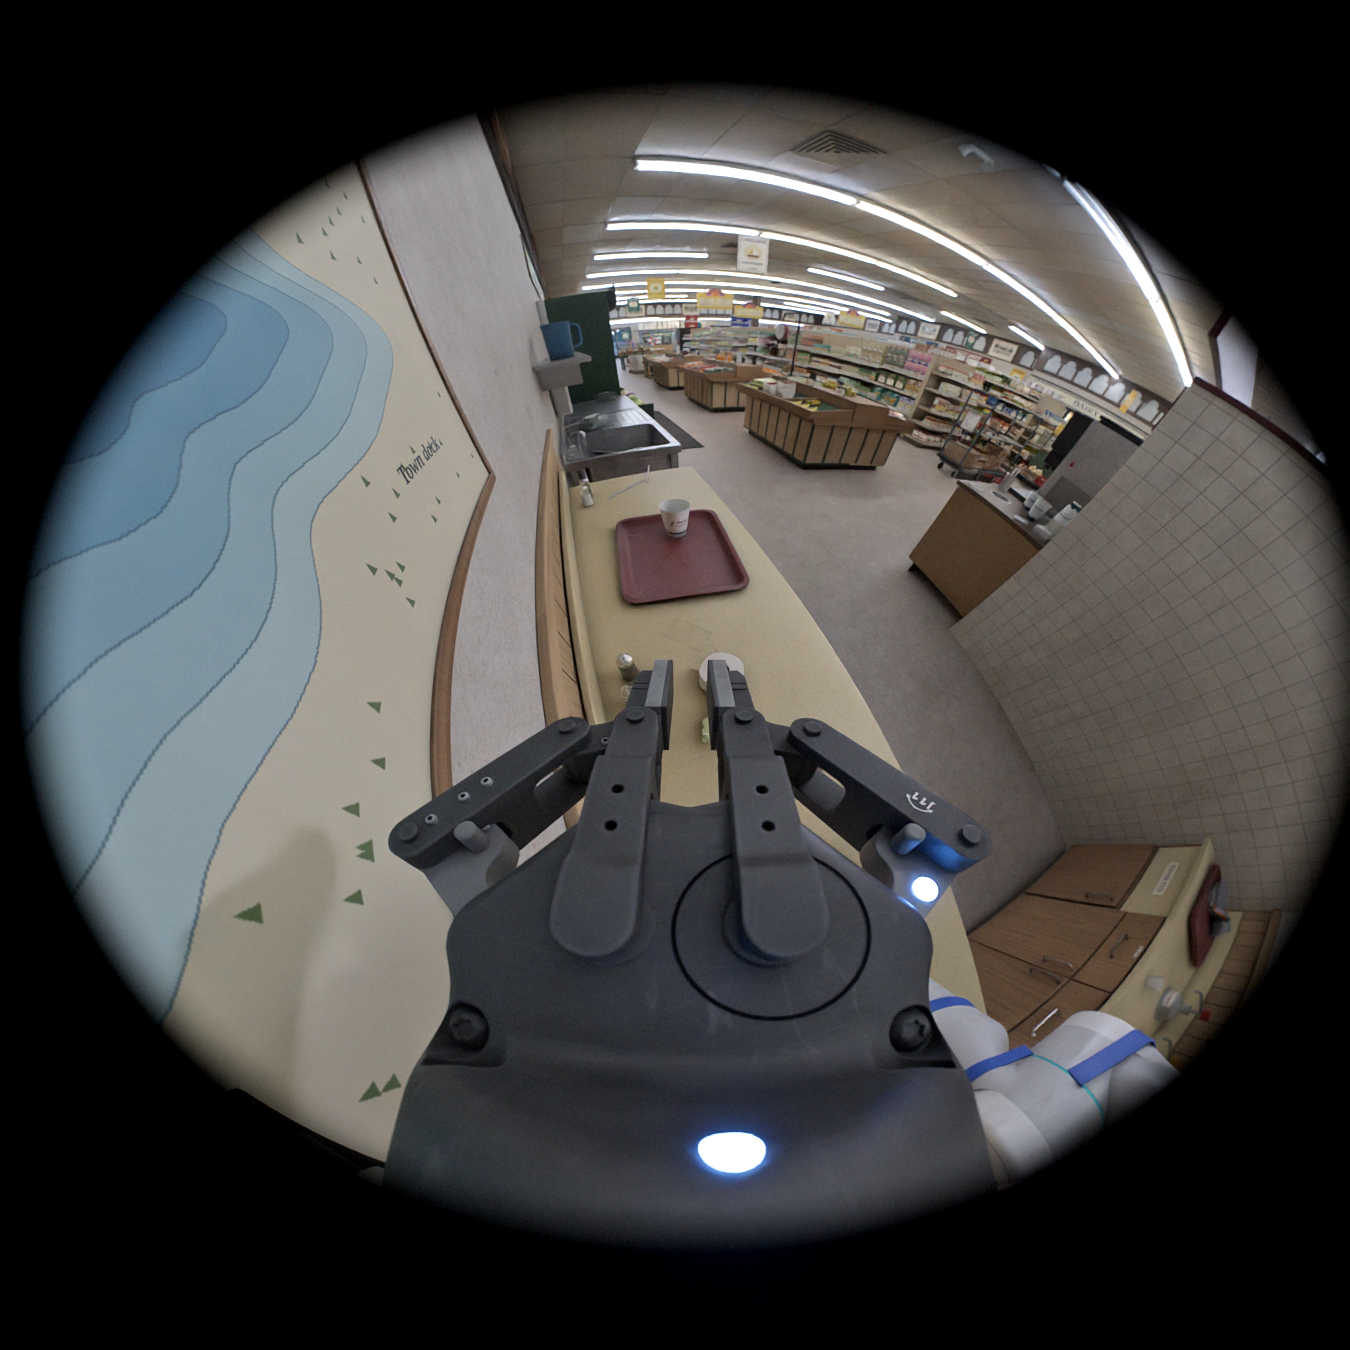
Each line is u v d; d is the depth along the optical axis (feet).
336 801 0.246
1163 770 1.691
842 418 7.223
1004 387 9.327
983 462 9.559
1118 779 2.437
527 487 1.774
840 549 7.139
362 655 0.369
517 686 1.018
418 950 0.229
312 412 0.203
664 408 14.440
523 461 1.759
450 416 0.709
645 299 24.712
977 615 5.021
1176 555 1.253
